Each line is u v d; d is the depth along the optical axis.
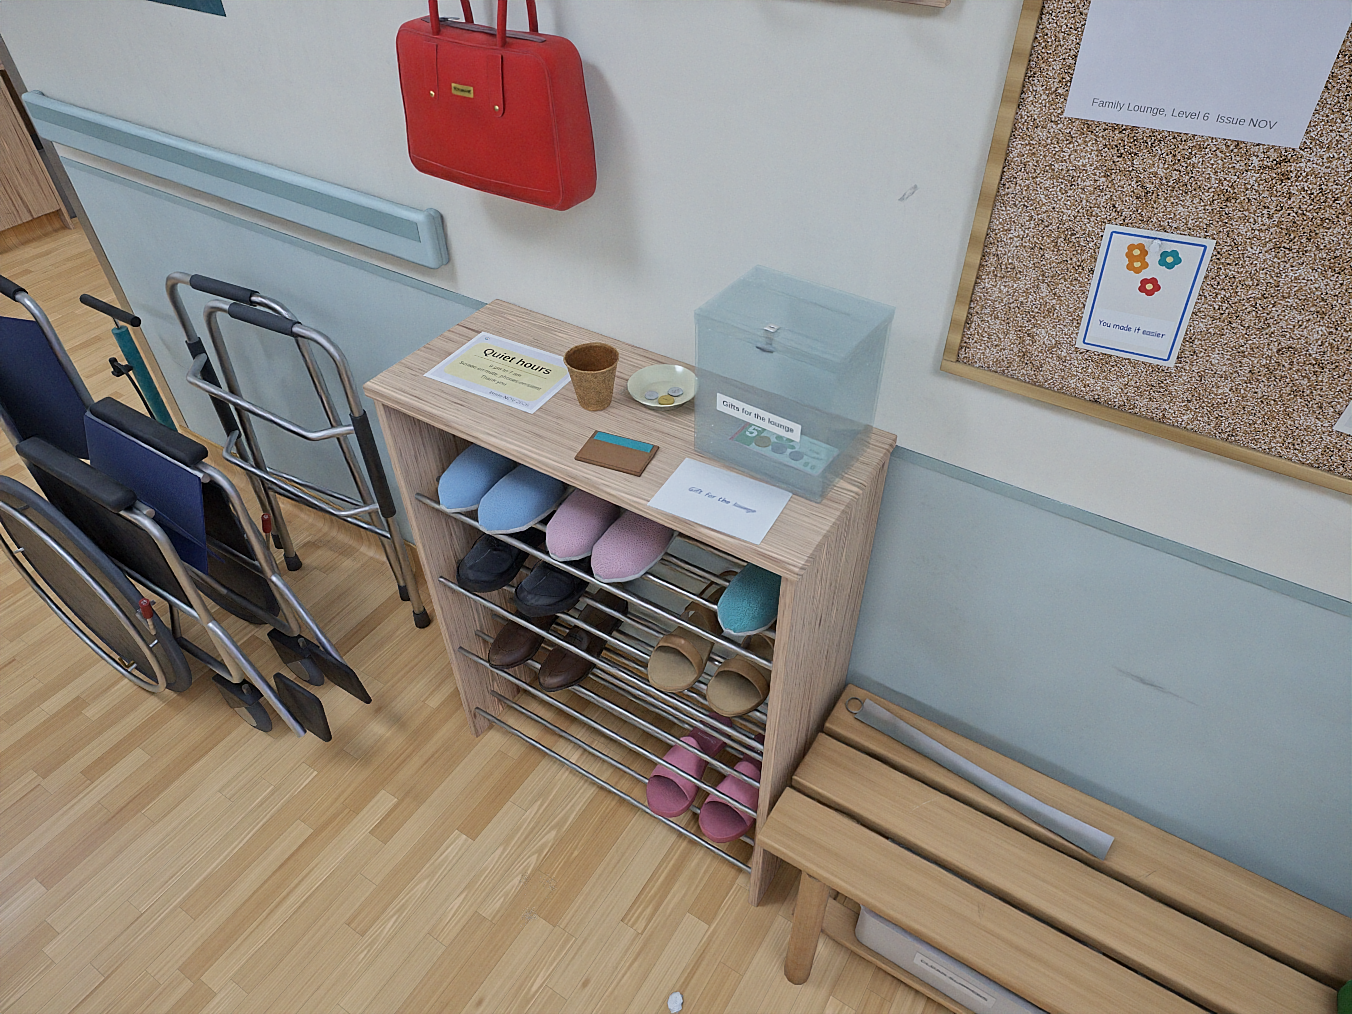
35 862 1.814
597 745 2.002
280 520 2.285
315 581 2.383
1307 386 0.930
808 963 1.561
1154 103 0.857
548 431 1.280
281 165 1.683
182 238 2.044
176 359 2.448
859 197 1.091
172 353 2.440
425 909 1.736
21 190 3.763
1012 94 0.916
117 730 2.045
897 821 1.379
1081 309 1.011
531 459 1.240
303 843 1.838
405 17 1.312
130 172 2.000
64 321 3.398
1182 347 0.976
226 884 1.776
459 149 1.232
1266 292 0.900
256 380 2.260
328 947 1.685
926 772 1.441
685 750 1.789
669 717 1.939
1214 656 1.197
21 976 1.652
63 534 1.757
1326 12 0.752
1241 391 0.969
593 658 1.531
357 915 1.728
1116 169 0.909
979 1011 1.431
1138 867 1.321
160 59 1.695
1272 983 1.201
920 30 0.944
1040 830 1.367
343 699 2.102
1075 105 0.894
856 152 1.059
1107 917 1.268
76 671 2.171
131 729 2.047
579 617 1.796
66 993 1.630
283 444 2.394
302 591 2.357
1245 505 1.053
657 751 1.989
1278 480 1.015
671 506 1.157
